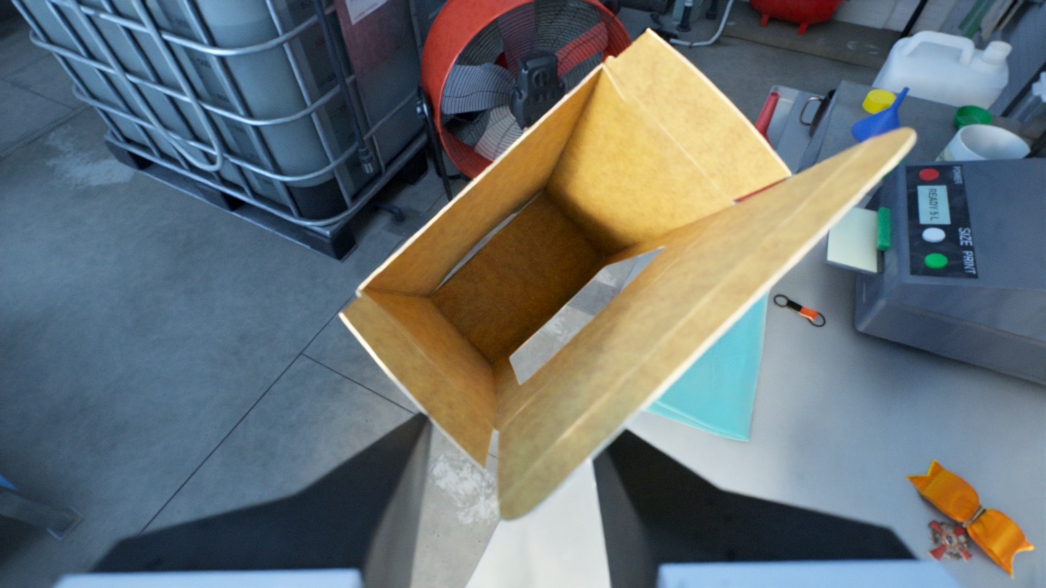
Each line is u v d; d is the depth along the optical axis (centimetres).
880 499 46.4
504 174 19.1
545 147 21.2
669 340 9.8
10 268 181.2
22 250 186.2
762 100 231.6
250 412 147.2
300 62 136.2
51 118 234.1
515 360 155.5
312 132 149.3
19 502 116.2
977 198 52.3
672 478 9.2
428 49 153.9
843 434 50.0
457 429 13.3
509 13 144.7
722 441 49.8
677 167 17.6
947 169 55.9
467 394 16.9
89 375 155.3
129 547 7.3
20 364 158.1
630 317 14.6
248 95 135.9
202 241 187.1
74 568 124.2
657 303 13.4
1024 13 163.9
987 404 51.5
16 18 292.0
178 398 150.3
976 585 42.3
